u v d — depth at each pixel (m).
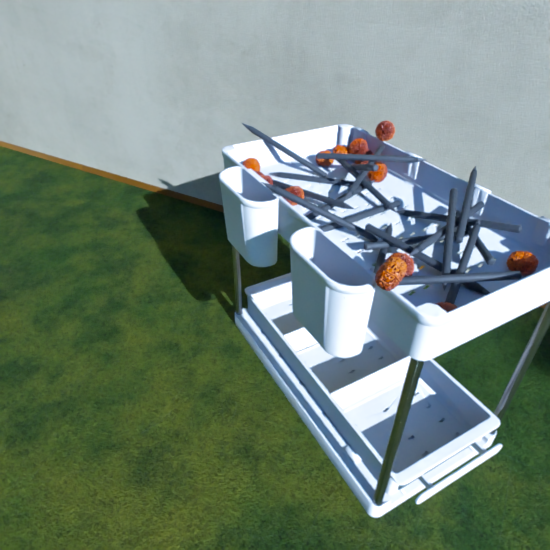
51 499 0.552
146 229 1.064
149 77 1.022
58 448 0.607
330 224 0.511
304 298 0.432
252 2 0.814
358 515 0.539
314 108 0.862
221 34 0.877
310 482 0.571
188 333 0.785
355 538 0.518
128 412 0.654
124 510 0.542
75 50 1.092
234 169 0.561
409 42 0.721
